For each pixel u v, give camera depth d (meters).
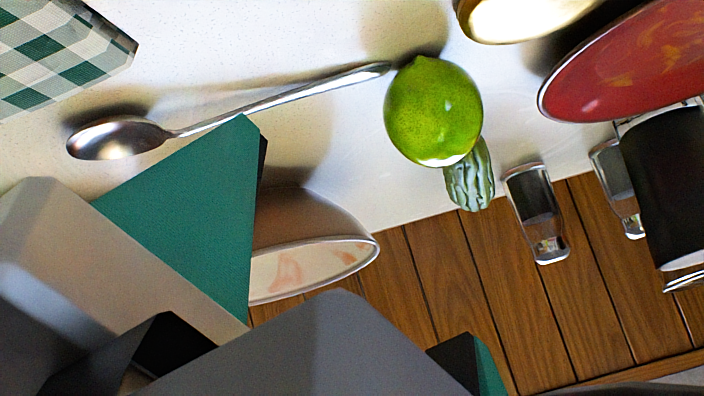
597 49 0.471
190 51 0.371
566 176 0.777
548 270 1.289
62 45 0.332
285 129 0.486
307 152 0.532
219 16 0.350
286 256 0.638
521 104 0.555
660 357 1.239
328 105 0.470
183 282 0.066
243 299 0.076
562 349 1.254
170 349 0.057
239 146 0.094
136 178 0.073
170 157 0.080
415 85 0.420
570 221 1.308
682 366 1.219
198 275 0.072
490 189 0.623
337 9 0.371
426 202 0.730
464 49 0.448
